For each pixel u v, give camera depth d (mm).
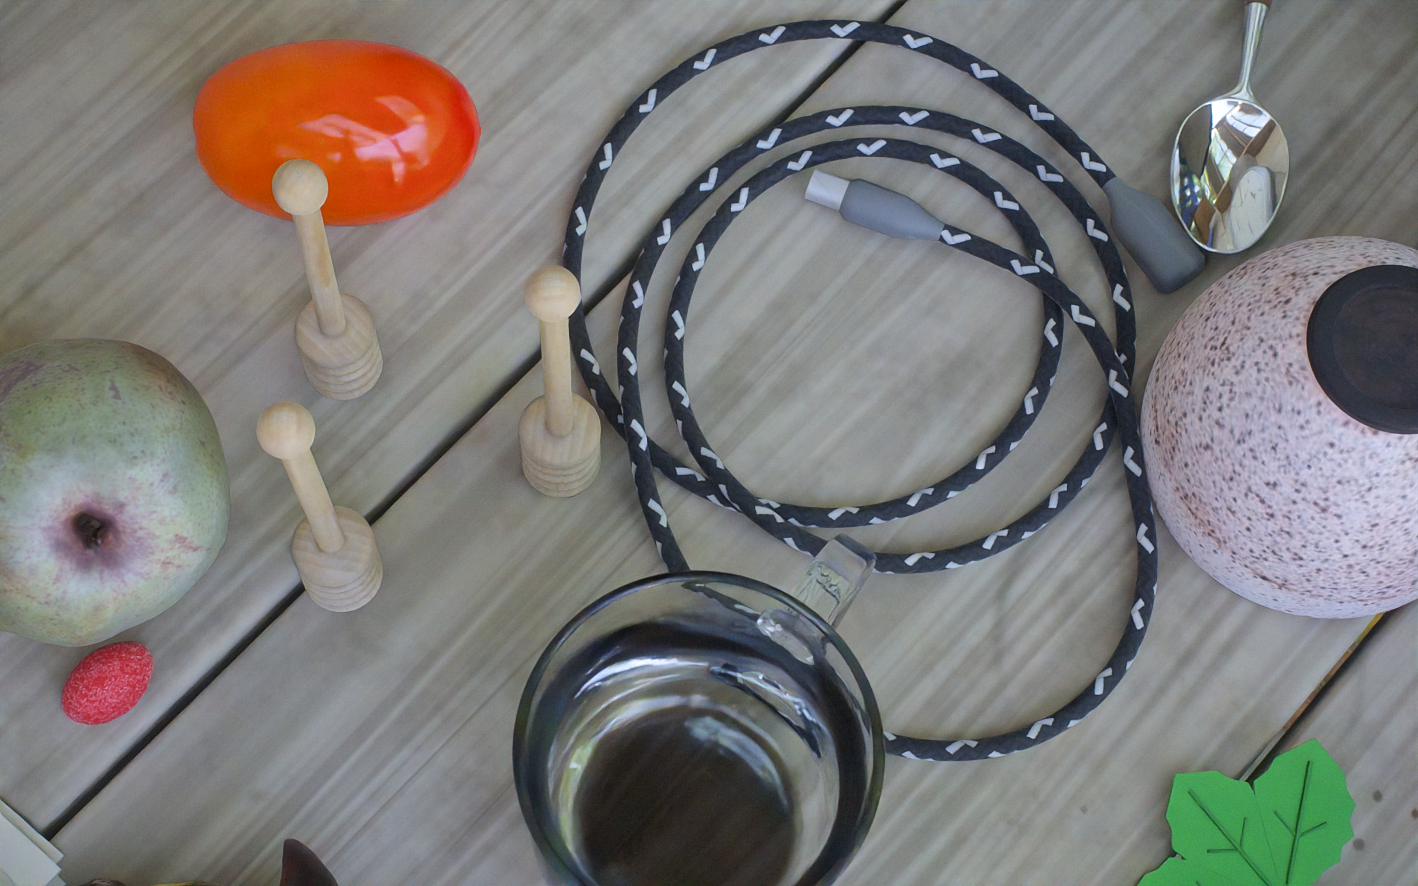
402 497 596
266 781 568
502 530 593
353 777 569
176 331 608
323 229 528
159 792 566
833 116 632
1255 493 557
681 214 622
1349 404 537
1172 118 643
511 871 563
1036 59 647
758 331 615
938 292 621
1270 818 570
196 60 636
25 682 574
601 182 625
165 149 626
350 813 566
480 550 591
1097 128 640
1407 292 550
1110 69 647
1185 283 620
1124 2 655
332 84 580
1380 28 655
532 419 576
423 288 615
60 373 534
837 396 610
